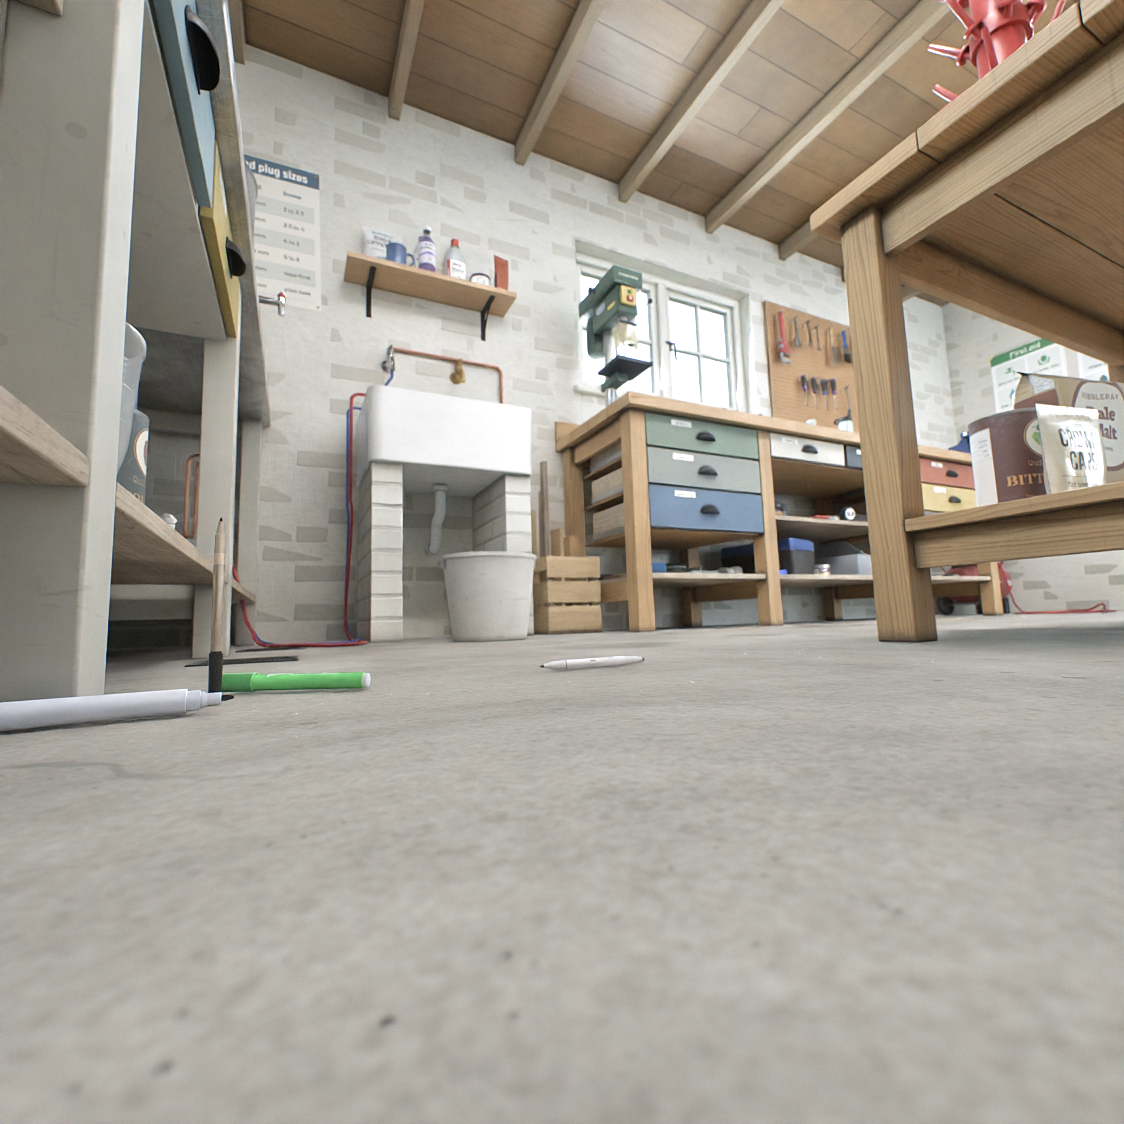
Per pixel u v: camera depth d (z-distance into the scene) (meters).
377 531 1.813
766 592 2.326
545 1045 0.071
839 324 3.675
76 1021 0.078
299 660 0.936
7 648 0.333
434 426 1.905
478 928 0.099
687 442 2.206
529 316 2.653
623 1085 0.065
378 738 0.268
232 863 0.130
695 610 2.777
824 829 0.139
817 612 3.310
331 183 2.302
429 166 2.508
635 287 2.464
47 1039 0.075
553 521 2.587
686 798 0.166
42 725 0.322
